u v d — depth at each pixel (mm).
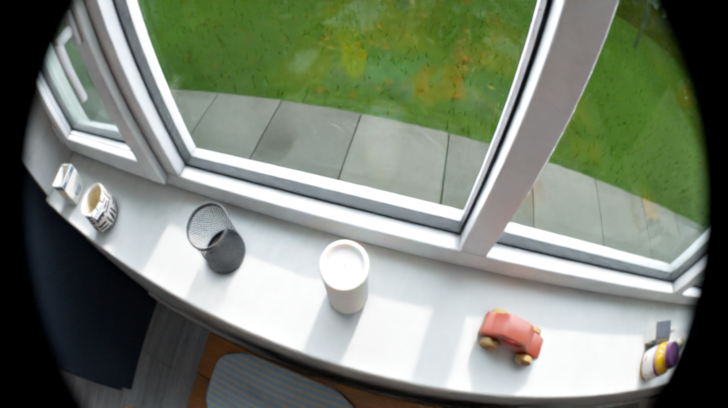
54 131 604
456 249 517
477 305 516
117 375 1072
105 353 1003
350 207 555
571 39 200
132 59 378
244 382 889
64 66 269
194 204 616
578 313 493
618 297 499
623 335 453
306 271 549
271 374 911
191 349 1352
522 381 440
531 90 262
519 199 375
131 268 535
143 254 552
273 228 591
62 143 633
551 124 274
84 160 694
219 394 858
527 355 435
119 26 322
